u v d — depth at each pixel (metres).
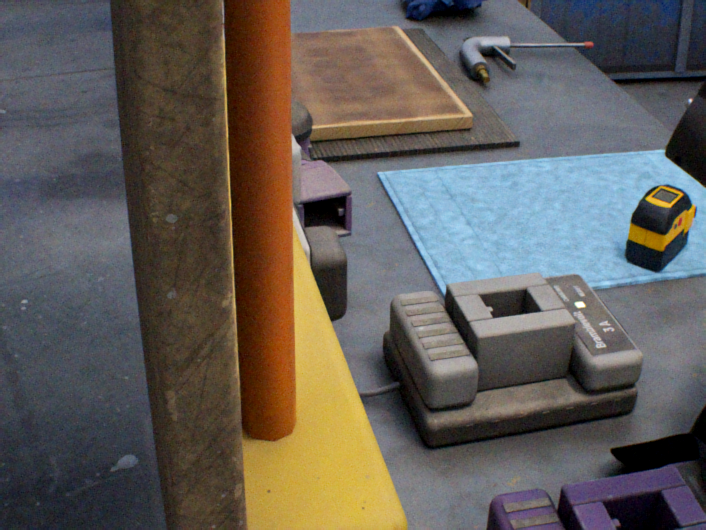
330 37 1.620
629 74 4.004
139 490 2.127
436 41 1.702
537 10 3.776
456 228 1.170
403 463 0.853
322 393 0.411
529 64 1.622
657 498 0.704
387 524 0.354
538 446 0.870
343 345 0.991
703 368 0.960
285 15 0.314
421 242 1.144
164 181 0.218
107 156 3.448
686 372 0.956
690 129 0.552
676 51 3.991
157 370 0.261
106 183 3.283
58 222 3.070
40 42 4.426
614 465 0.849
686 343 0.995
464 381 0.850
